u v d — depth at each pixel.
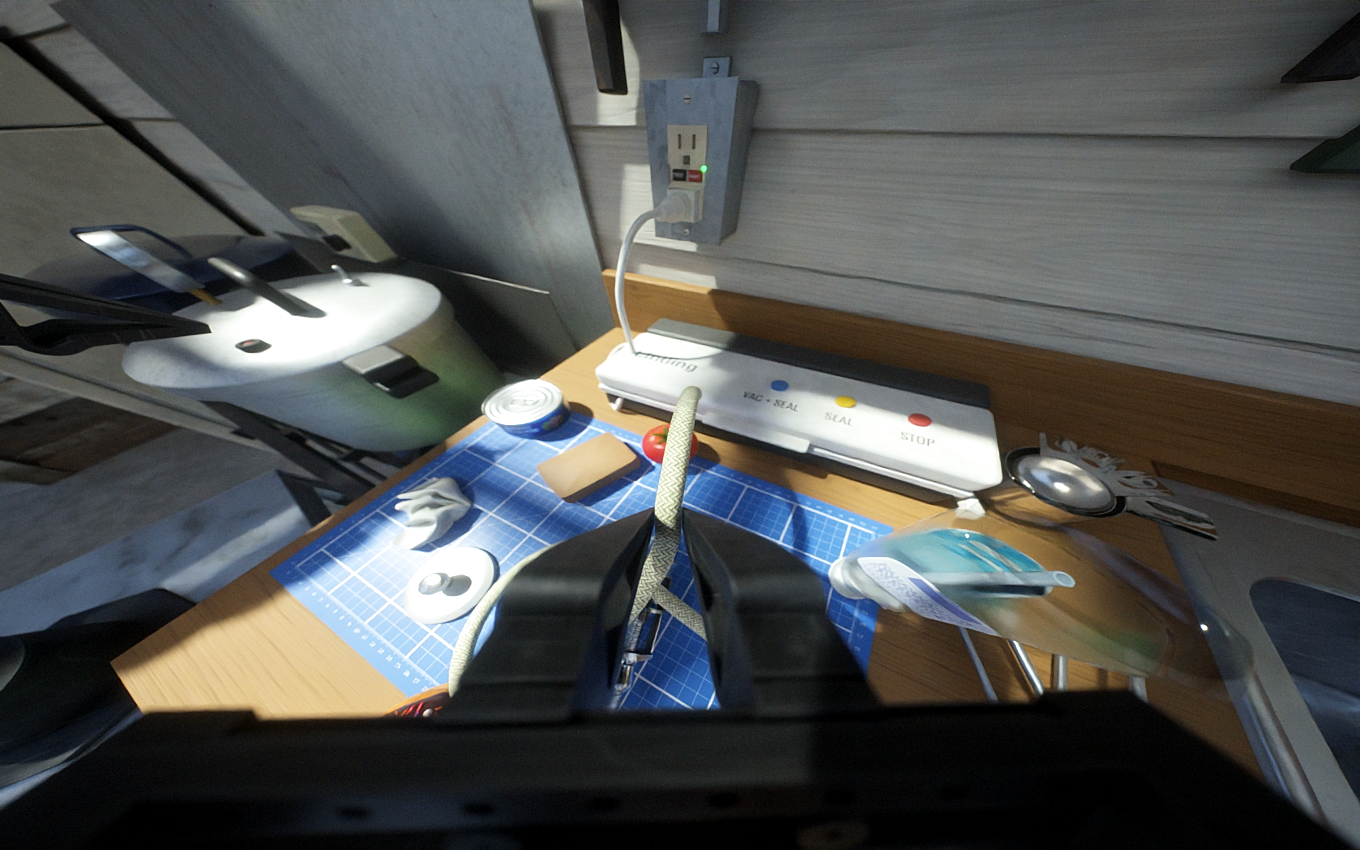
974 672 0.198
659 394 0.290
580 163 0.319
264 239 0.524
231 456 1.341
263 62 0.362
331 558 0.250
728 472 0.303
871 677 0.197
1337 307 0.193
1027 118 0.181
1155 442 0.292
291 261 0.512
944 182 0.220
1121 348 0.260
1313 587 0.230
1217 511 0.269
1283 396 0.230
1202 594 0.224
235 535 0.434
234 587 0.238
